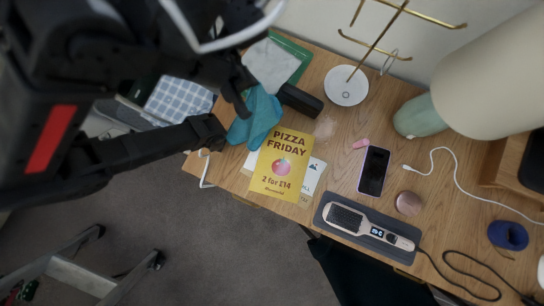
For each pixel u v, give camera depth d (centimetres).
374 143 62.0
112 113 91.8
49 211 132.3
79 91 18.6
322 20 59.3
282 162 60.6
